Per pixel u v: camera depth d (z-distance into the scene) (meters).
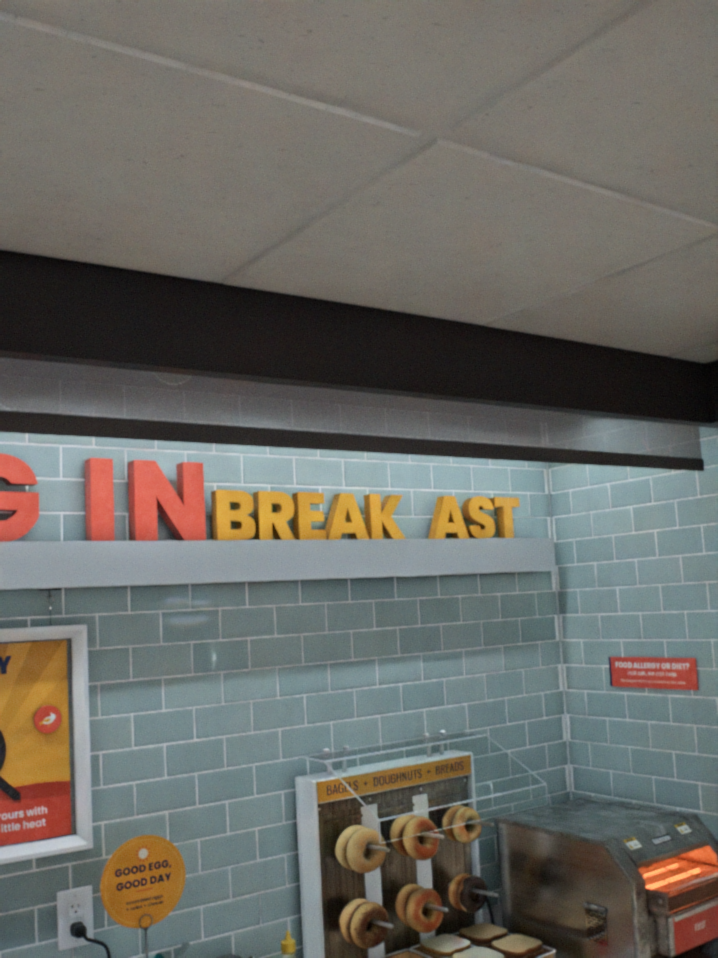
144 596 2.231
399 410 1.907
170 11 0.873
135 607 2.215
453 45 0.955
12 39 0.900
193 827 2.223
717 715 2.510
